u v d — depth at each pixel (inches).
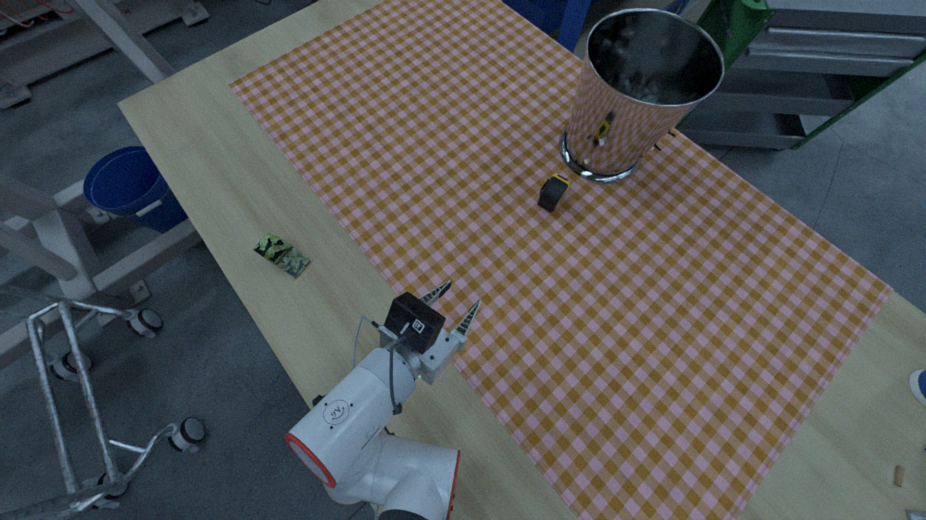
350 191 32.14
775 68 54.52
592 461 24.06
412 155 33.67
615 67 30.17
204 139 34.36
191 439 50.71
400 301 17.12
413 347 17.11
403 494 16.28
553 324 27.60
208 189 32.21
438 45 39.36
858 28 47.68
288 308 28.05
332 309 28.03
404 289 28.64
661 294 28.54
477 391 25.73
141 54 49.87
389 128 34.90
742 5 50.63
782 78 65.60
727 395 25.67
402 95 36.54
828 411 25.31
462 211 31.38
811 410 25.34
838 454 24.29
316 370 26.28
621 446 24.41
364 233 30.53
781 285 28.86
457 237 30.42
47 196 60.41
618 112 24.30
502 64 38.27
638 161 32.88
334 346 26.94
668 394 25.69
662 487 23.50
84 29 80.29
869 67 53.09
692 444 24.47
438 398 25.57
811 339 27.21
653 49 28.16
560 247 30.09
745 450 24.34
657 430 24.79
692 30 25.60
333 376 26.12
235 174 32.83
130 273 56.37
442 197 31.92
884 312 28.06
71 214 62.64
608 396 25.62
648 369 26.34
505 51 39.03
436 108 35.89
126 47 48.79
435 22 40.79
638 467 23.93
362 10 41.60
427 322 16.49
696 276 29.13
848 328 27.54
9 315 47.85
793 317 27.86
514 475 23.76
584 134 28.73
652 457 24.16
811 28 48.16
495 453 24.25
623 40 28.02
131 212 54.95
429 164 33.28
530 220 31.06
